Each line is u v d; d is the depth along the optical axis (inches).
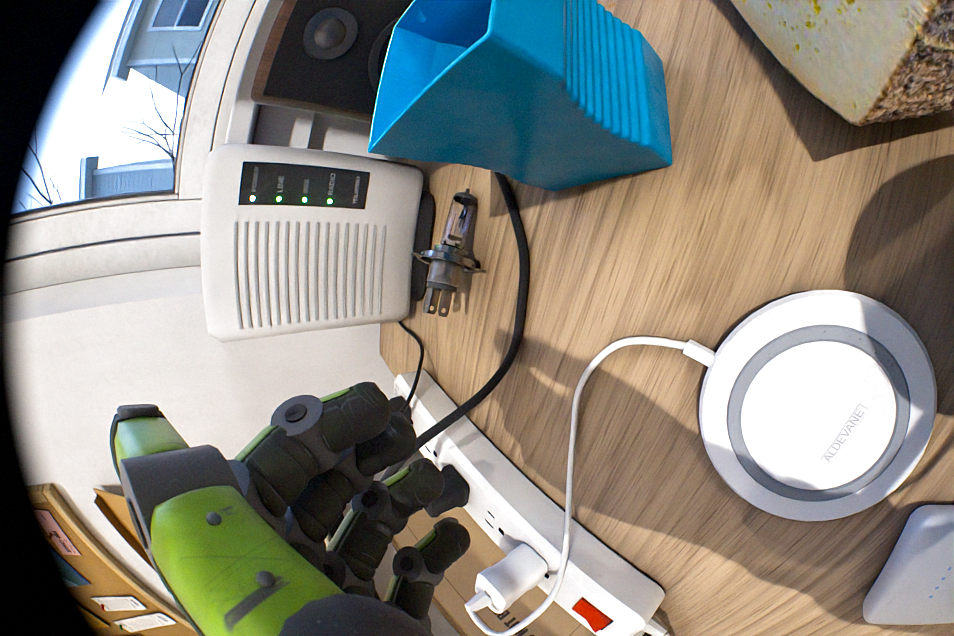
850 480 3.28
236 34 4.68
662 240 5.20
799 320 3.73
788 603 3.97
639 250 5.48
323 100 4.33
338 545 2.30
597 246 6.01
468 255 8.64
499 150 4.10
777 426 3.99
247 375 9.60
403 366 12.63
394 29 3.17
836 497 3.38
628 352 5.84
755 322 4.11
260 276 6.08
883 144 2.82
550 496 7.66
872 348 3.10
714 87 4.21
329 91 4.30
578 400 6.40
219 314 5.23
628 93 3.83
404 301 10.30
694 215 4.81
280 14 2.41
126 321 3.91
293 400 2.19
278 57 2.99
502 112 3.03
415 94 3.79
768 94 3.71
